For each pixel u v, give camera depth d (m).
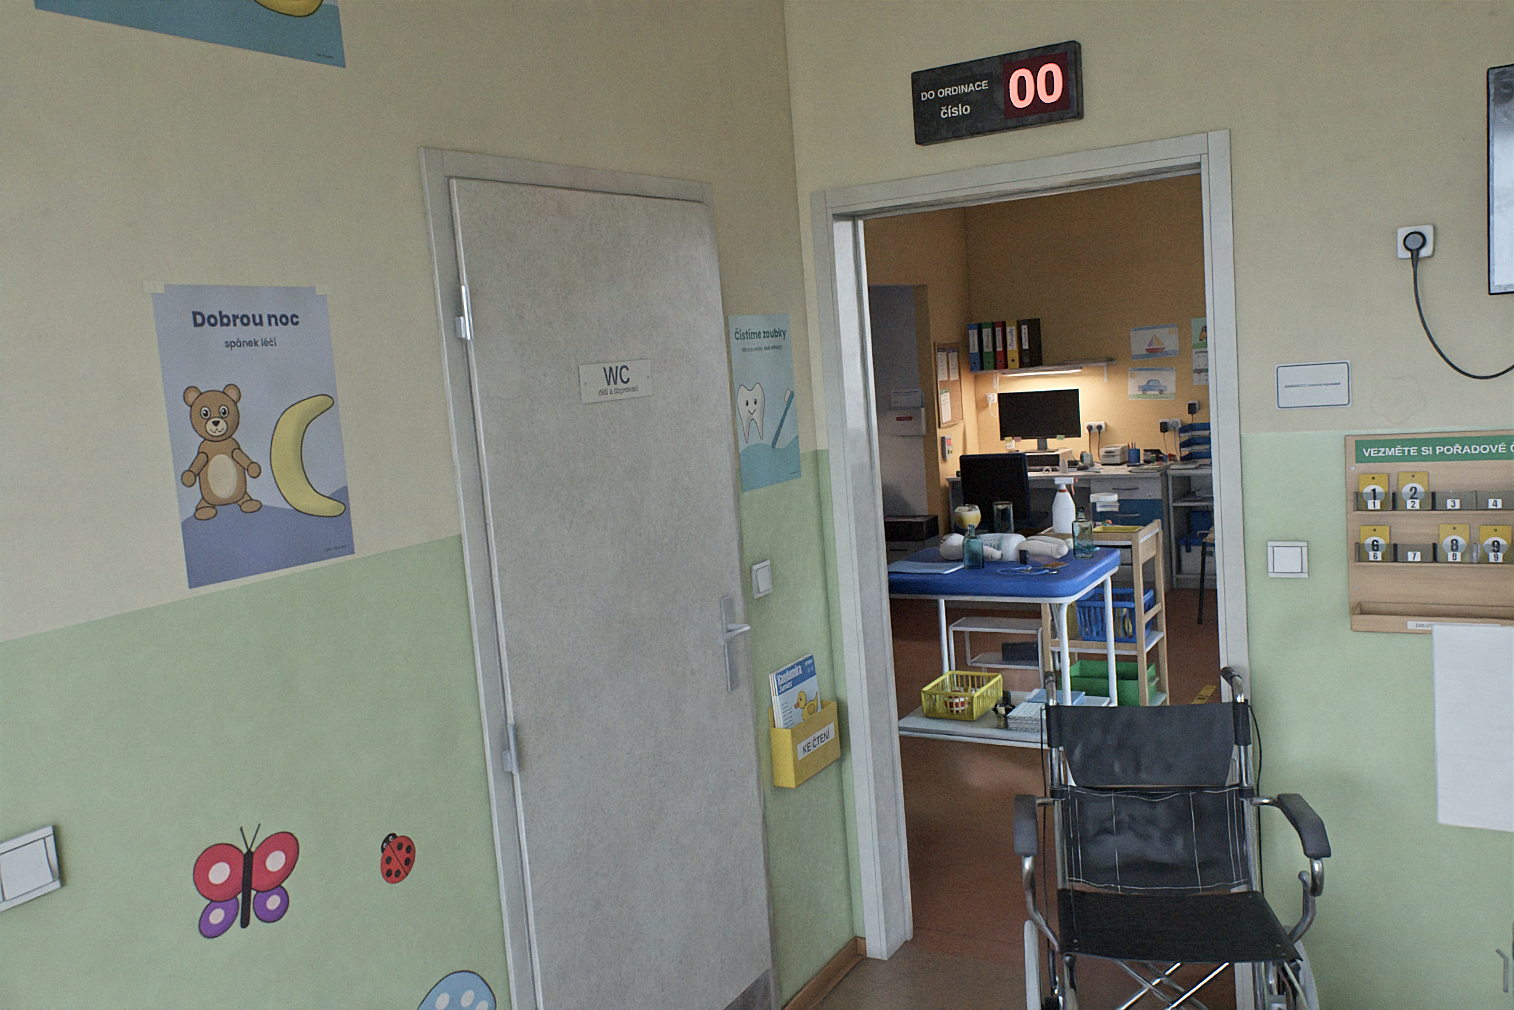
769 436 3.225
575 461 2.519
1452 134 2.624
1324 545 2.852
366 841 2.095
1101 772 2.792
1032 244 8.686
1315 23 2.717
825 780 3.467
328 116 2.043
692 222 2.884
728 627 2.982
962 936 3.657
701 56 2.975
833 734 3.378
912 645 7.099
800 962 3.337
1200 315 8.217
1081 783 2.797
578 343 2.530
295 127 1.989
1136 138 2.926
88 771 1.695
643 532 2.711
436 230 2.225
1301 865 2.976
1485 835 2.778
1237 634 2.959
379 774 2.119
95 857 1.703
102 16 1.723
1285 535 2.889
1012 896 3.886
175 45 1.816
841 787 3.548
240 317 1.898
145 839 1.764
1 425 1.604
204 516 1.843
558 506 2.473
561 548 2.479
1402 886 2.875
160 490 1.786
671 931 2.787
